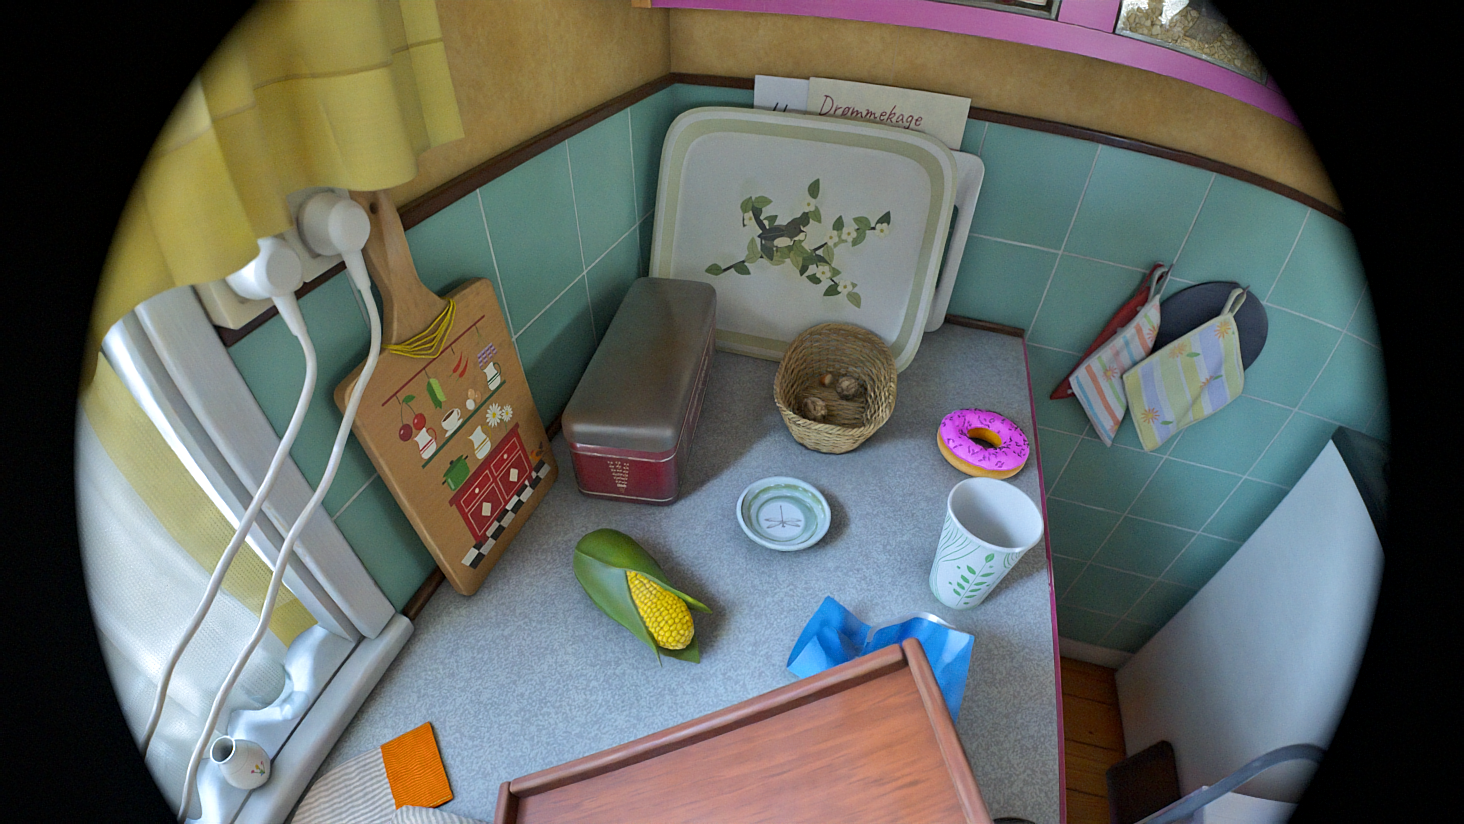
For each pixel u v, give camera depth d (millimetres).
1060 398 912
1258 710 806
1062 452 989
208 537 345
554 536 573
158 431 289
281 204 228
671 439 542
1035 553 574
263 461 327
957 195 744
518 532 576
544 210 568
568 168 589
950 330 875
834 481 639
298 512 360
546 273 600
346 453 401
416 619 501
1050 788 412
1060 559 1159
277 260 267
